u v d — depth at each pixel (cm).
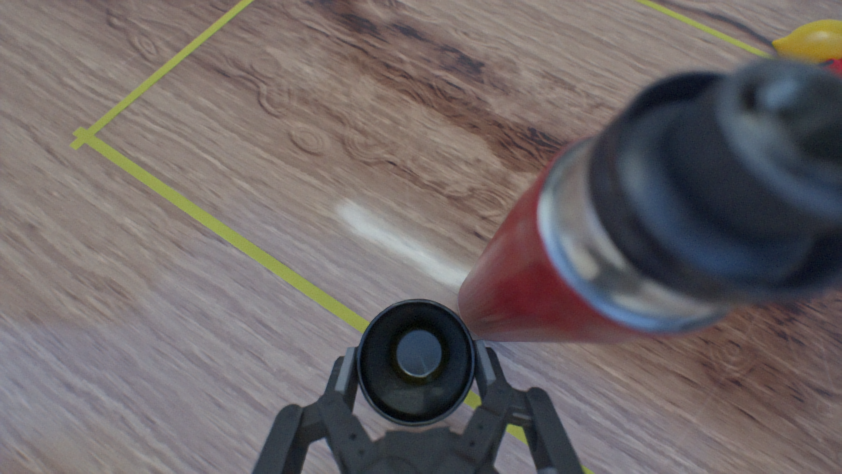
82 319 27.9
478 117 37.1
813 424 28.0
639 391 28.2
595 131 37.3
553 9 43.8
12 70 36.2
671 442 27.0
